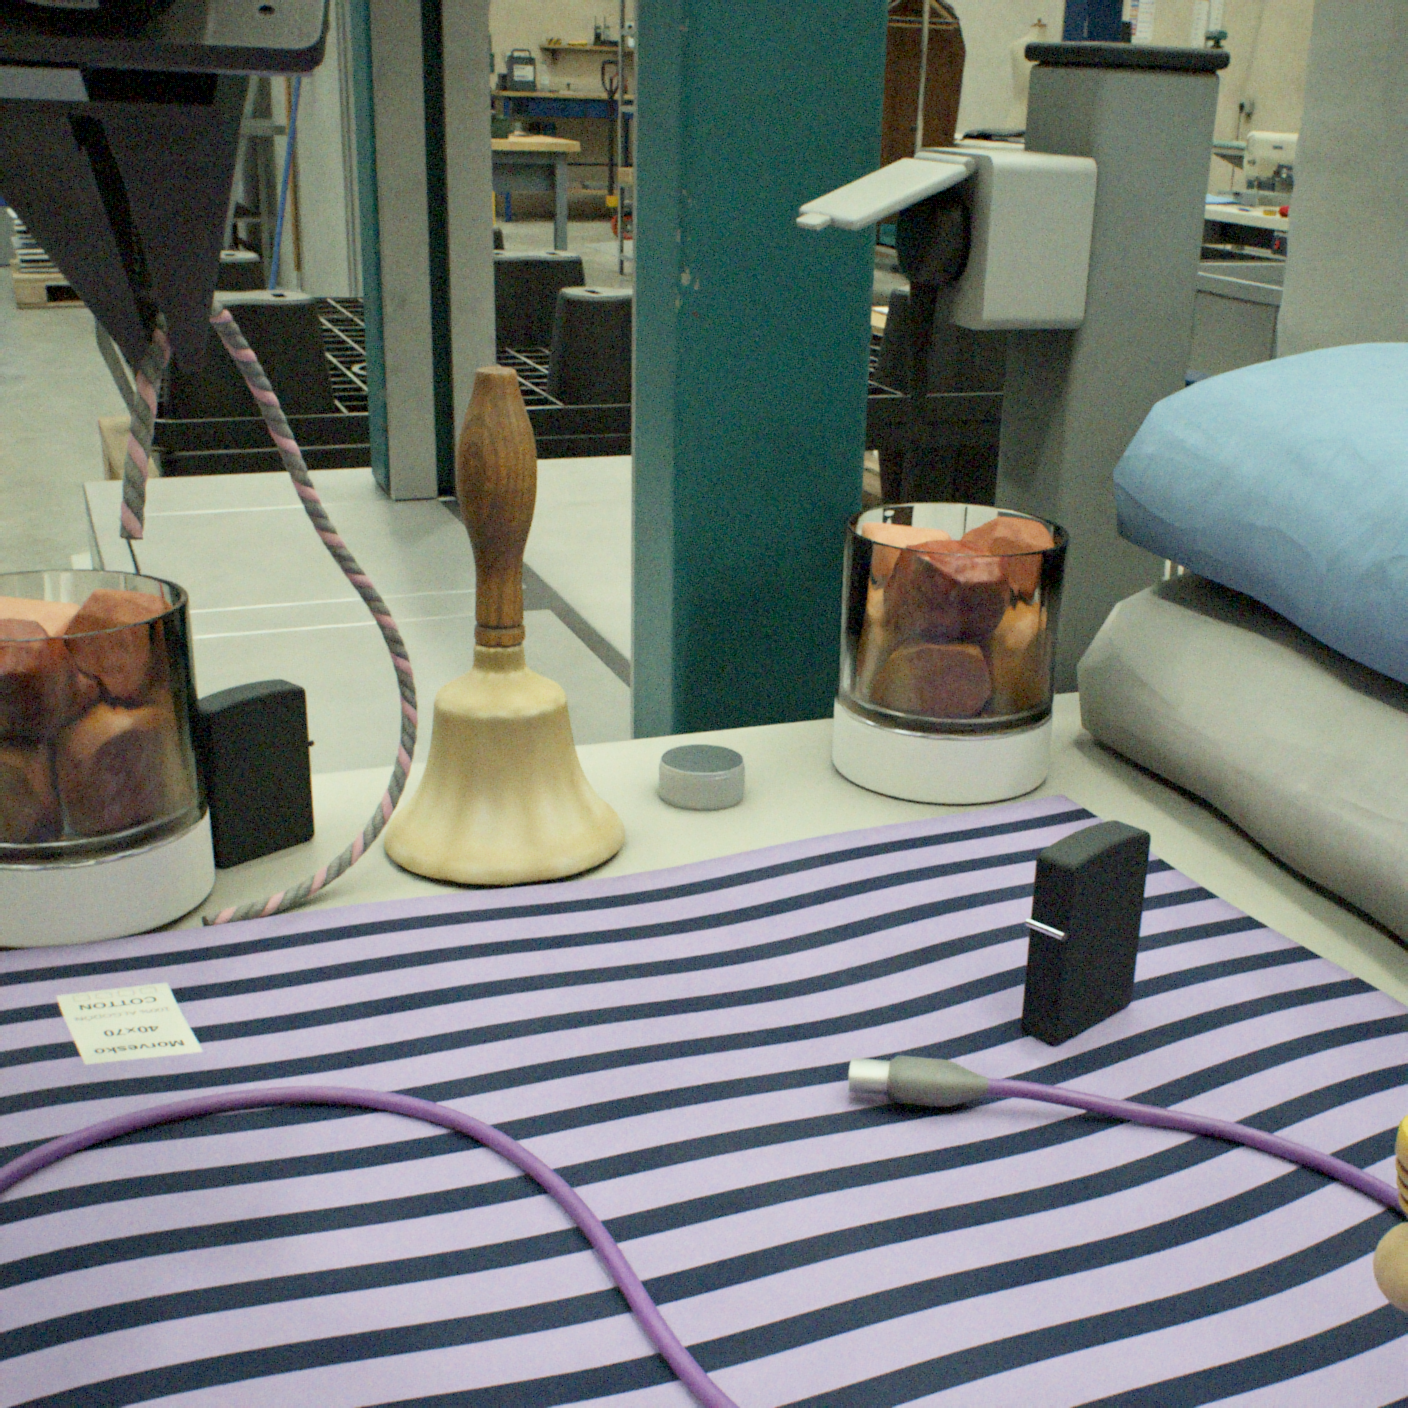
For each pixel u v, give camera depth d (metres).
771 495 0.862
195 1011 0.494
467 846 0.583
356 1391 0.357
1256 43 9.948
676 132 0.789
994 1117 0.462
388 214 1.429
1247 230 6.601
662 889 0.580
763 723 0.907
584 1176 0.430
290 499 1.508
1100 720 0.718
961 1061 0.488
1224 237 6.730
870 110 0.811
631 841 0.624
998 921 0.570
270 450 1.905
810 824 0.644
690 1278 0.396
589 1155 0.439
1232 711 0.636
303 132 6.678
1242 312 2.291
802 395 0.849
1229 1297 0.396
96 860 0.522
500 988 0.514
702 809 0.652
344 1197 0.418
